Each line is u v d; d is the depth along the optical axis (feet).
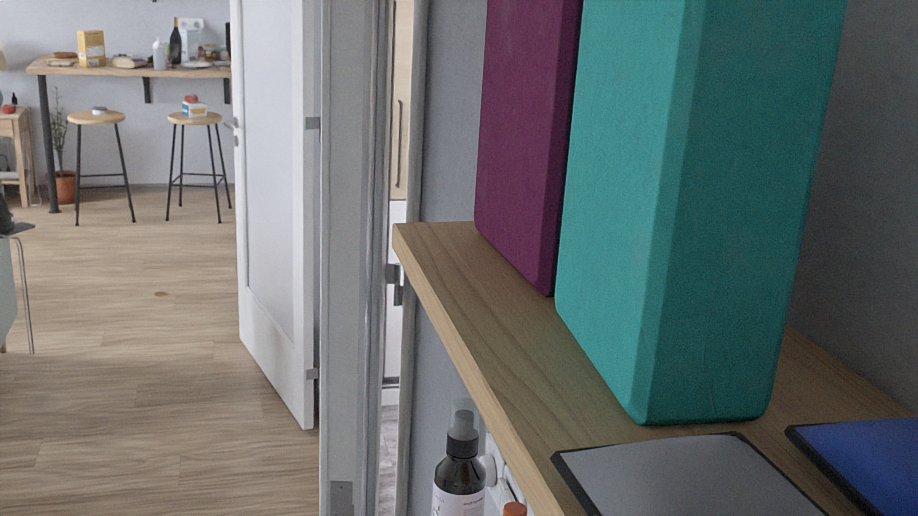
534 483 1.348
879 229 1.657
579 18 1.761
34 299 14.822
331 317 4.069
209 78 20.352
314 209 12.059
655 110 1.348
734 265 1.383
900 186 1.602
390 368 12.231
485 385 1.593
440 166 4.988
